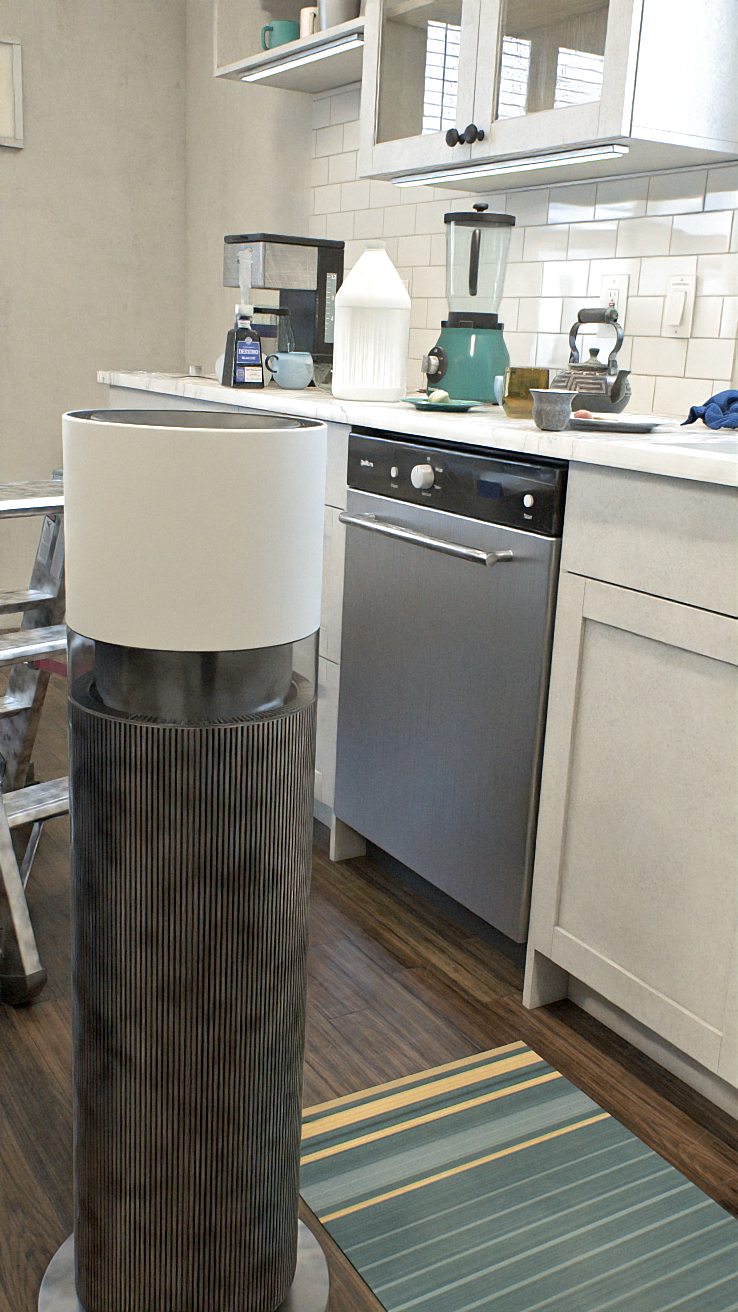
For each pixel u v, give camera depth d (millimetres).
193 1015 1140
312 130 3446
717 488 1532
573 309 2603
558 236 2622
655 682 1667
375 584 2223
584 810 1817
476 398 2461
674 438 1805
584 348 2585
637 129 2014
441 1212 1502
